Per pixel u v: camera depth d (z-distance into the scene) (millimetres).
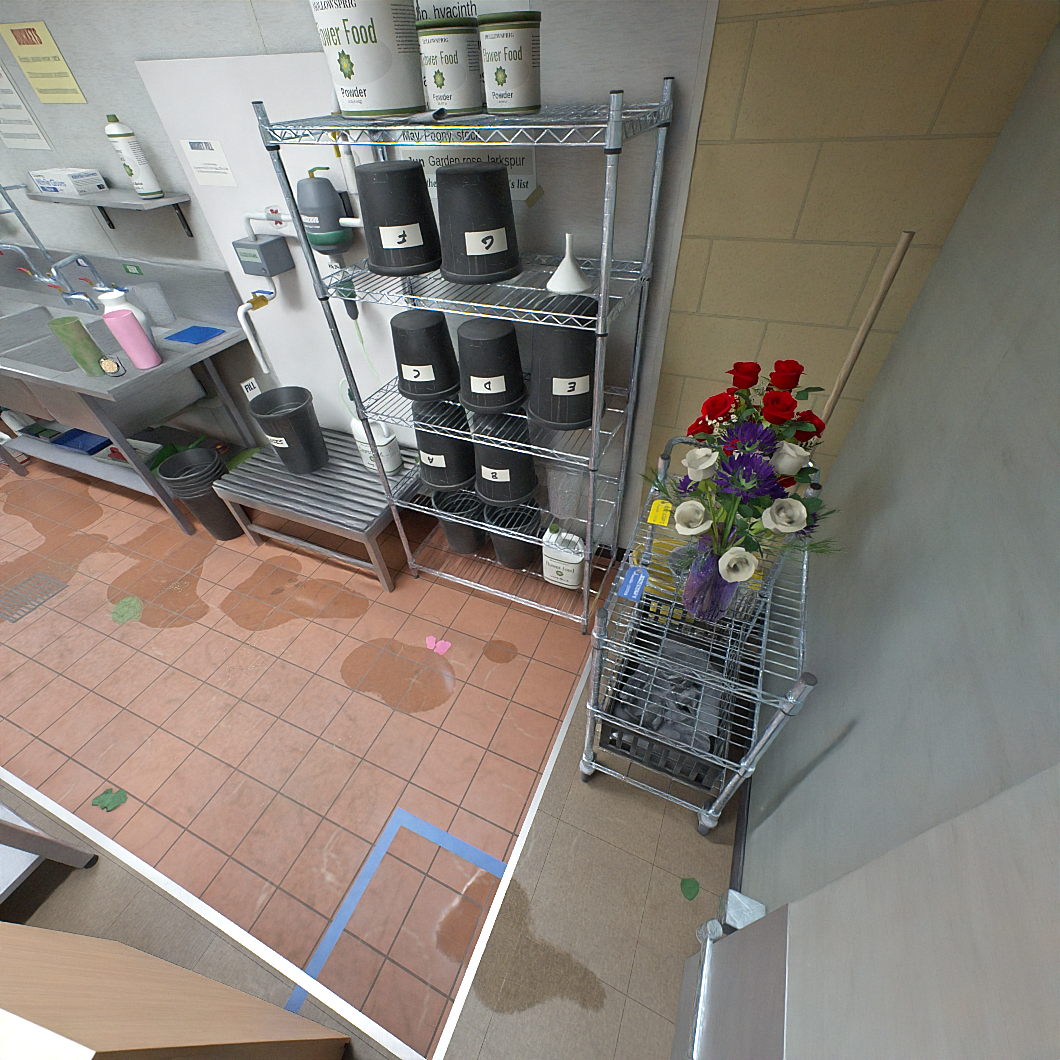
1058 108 810
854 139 1103
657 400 1703
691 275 1405
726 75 1117
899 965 431
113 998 808
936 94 1018
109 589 2359
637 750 1495
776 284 1338
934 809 608
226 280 2122
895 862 475
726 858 1463
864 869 527
